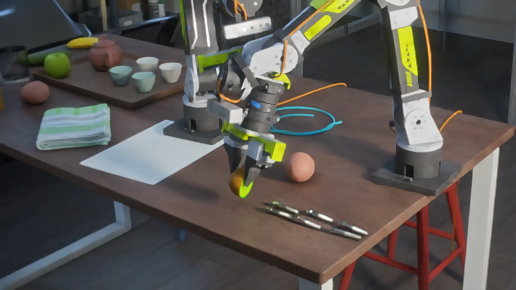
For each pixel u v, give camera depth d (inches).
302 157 61.78
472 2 207.76
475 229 76.75
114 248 109.00
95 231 113.52
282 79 56.57
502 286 99.21
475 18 211.38
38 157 67.38
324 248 53.01
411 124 60.16
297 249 52.92
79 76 88.21
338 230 54.53
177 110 78.18
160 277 102.07
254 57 54.58
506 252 107.13
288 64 55.49
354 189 61.42
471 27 212.87
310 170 61.77
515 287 98.90
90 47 99.12
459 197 123.15
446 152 67.96
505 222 115.21
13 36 118.48
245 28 57.41
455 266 104.06
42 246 109.24
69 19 126.53
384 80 177.95
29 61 91.99
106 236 110.31
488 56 195.19
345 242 53.74
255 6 57.88
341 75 181.57
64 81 86.57
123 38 103.87
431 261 105.39
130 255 107.26
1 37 117.24
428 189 60.05
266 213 57.80
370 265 104.69
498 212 118.20
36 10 124.68
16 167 134.50
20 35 119.27
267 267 104.45
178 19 143.34
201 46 69.51
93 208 120.32
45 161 66.62
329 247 53.13
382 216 57.20
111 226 112.68
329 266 50.85
